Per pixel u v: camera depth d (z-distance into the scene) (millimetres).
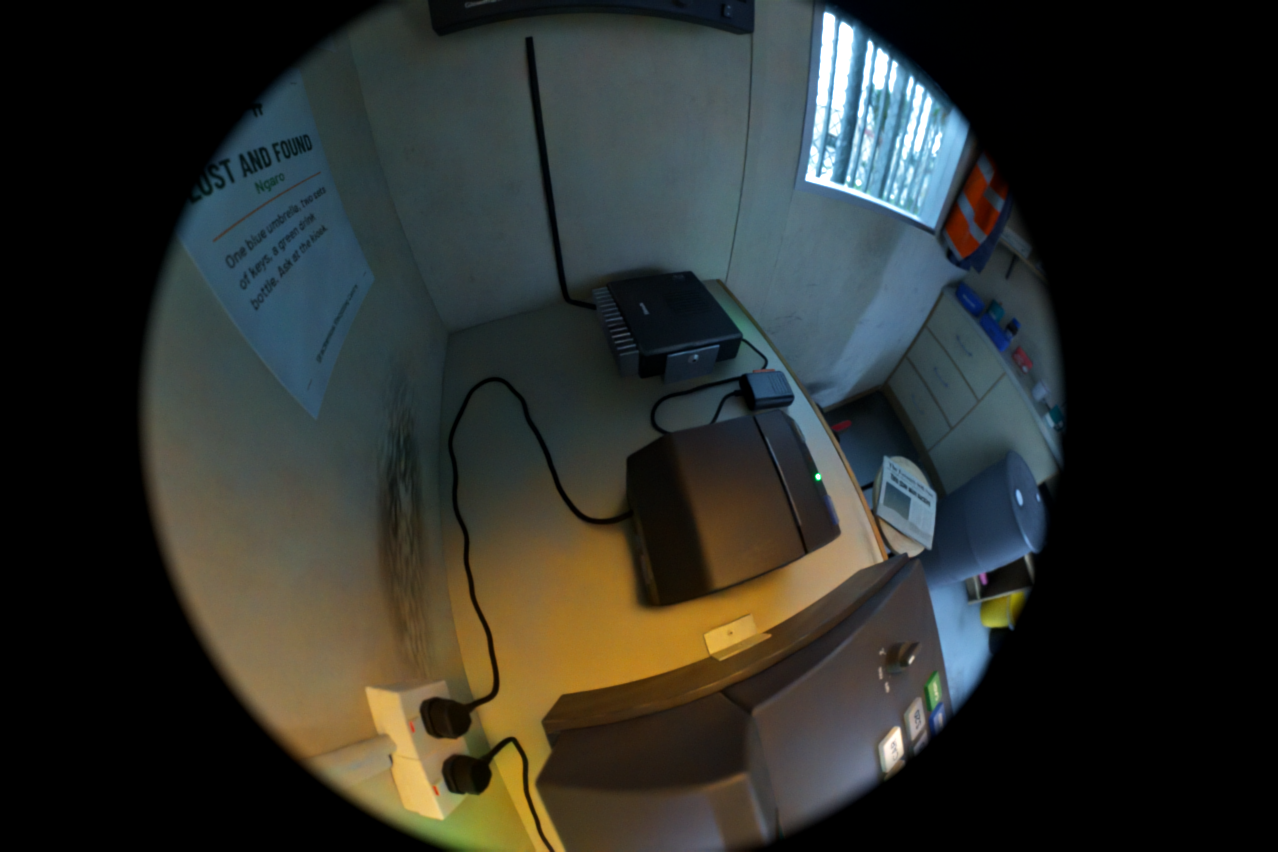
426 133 263
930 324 972
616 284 502
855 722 84
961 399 835
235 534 69
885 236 555
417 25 109
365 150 220
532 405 457
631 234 505
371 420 263
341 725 66
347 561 166
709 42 202
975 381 719
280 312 132
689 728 115
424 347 442
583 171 391
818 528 210
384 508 248
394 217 341
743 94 283
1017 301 429
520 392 472
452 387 488
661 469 264
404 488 299
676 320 444
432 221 385
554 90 266
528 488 386
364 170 231
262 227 94
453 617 291
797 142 356
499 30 159
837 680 113
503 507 373
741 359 487
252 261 93
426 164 305
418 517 310
